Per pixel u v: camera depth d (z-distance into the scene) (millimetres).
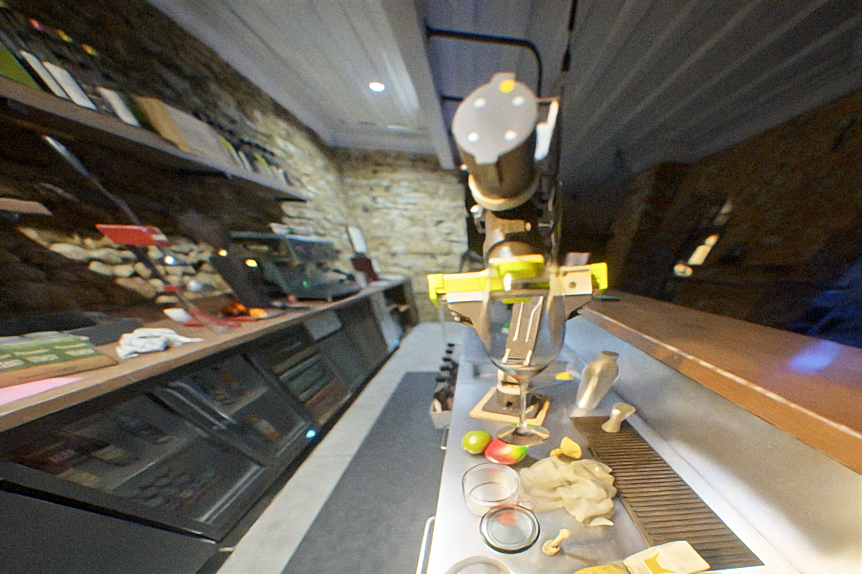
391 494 1303
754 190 2327
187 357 878
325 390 1691
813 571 315
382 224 3542
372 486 1343
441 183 3254
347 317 2017
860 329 5323
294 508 1217
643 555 284
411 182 3223
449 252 3852
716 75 1814
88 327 880
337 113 2495
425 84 1605
